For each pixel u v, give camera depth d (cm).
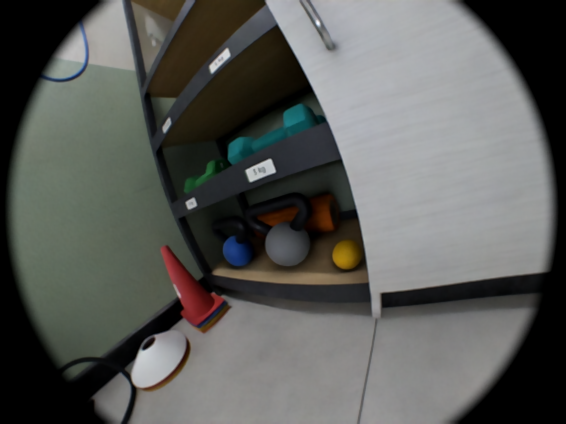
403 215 17.2
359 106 15.4
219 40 33.9
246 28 17.8
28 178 17.5
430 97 11.0
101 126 32.7
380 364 17.4
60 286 20.3
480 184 10.9
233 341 33.0
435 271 16.5
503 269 11.0
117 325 28.7
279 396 17.6
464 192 12.2
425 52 9.3
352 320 29.2
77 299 22.6
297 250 39.1
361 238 42.1
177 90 48.9
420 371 13.4
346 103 15.9
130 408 15.2
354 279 28.9
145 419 14.1
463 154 11.1
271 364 24.6
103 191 33.7
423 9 7.4
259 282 38.7
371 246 20.6
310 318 34.6
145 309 37.3
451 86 9.4
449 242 14.6
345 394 15.2
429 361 13.9
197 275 57.5
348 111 16.2
